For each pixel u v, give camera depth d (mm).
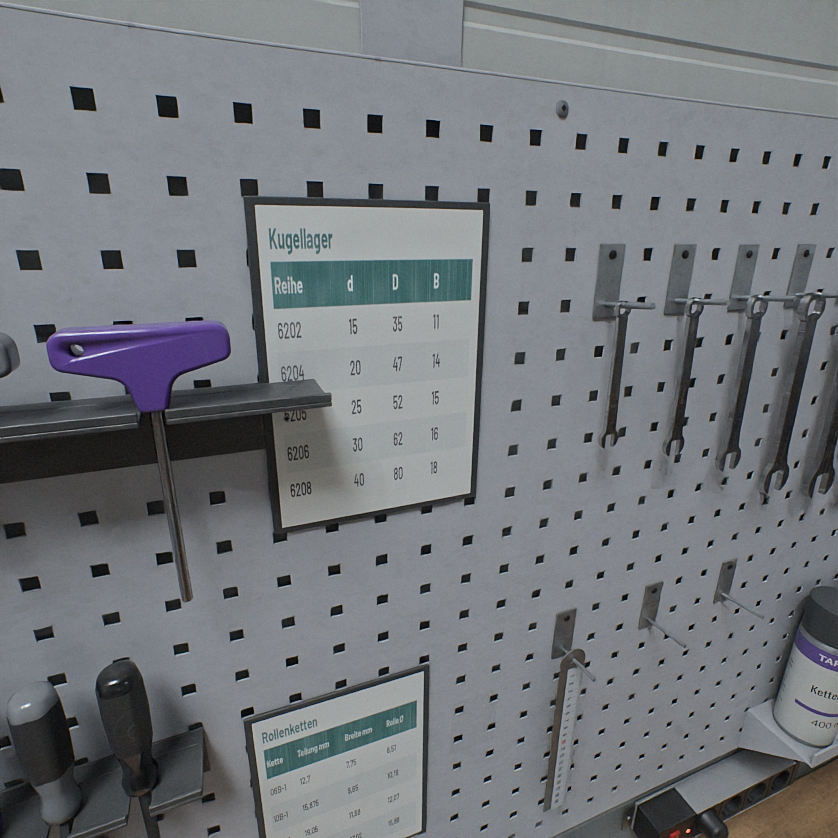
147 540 333
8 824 328
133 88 260
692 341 426
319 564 387
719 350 477
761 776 775
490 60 352
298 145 296
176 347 265
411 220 330
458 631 462
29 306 272
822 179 459
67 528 313
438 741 498
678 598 574
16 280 266
